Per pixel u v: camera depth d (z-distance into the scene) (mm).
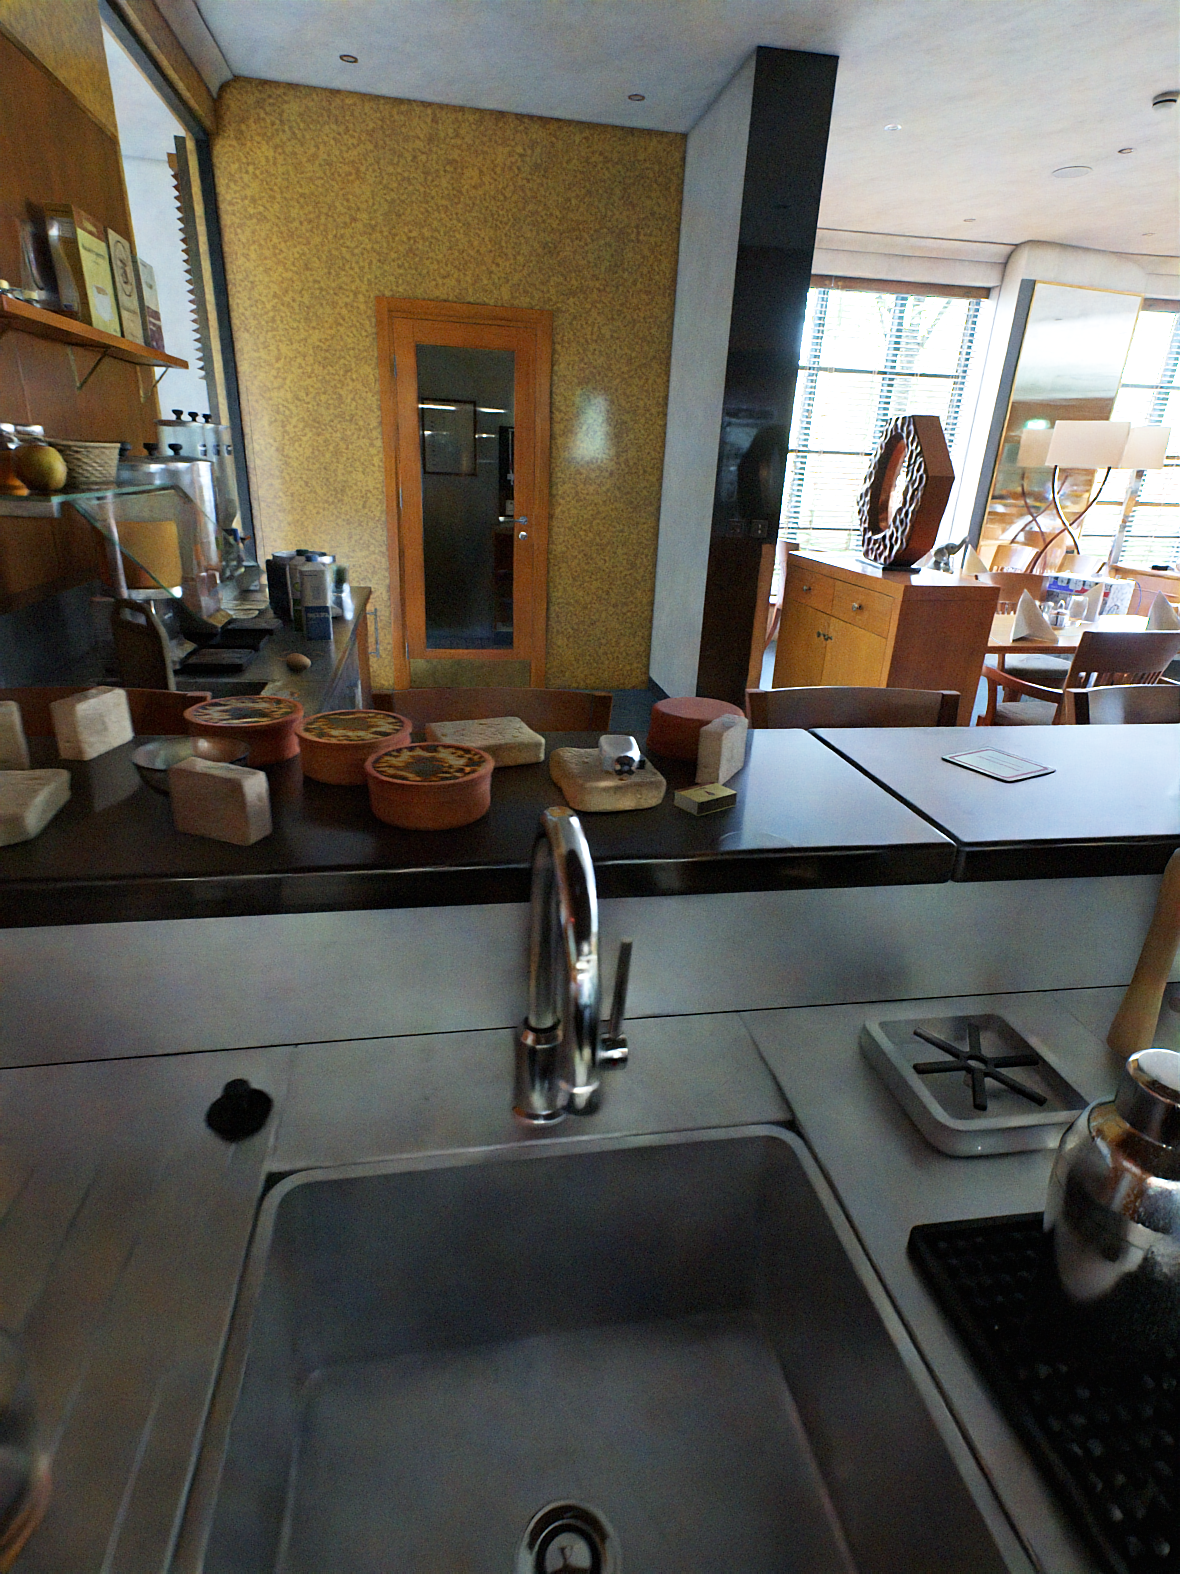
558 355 4810
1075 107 4069
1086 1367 502
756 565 4377
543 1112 688
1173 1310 467
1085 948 892
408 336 4648
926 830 831
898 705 1573
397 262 4518
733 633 4493
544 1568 589
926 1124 687
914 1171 662
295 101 4209
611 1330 742
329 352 4614
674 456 4896
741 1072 758
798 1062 774
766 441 4155
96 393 2519
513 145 4420
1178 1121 442
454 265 4566
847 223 6052
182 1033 745
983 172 4954
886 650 3302
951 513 7287
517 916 760
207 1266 562
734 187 3858
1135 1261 458
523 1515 616
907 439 3412
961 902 841
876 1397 560
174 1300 536
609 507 5166
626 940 663
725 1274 745
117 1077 721
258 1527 541
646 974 808
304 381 4644
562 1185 674
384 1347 705
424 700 1420
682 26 3442
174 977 724
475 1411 678
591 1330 740
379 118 4287
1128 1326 477
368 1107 698
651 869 756
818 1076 758
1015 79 3800
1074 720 1618
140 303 2650
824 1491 638
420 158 4373
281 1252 618
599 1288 724
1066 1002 884
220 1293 545
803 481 7155
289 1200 624
